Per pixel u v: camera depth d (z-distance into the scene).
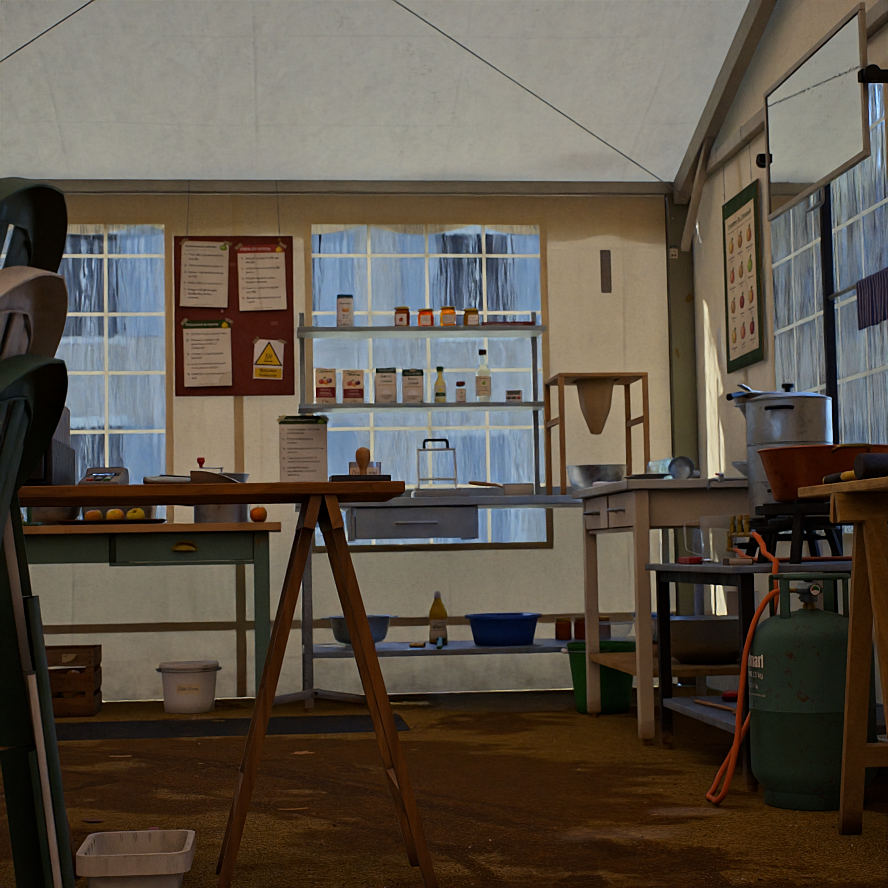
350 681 7.367
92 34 6.347
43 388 1.761
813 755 3.898
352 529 6.657
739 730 3.987
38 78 6.595
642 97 6.968
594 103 6.988
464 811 4.019
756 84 6.615
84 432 7.323
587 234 7.615
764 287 6.547
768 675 3.968
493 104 6.944
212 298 7.388
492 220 7.572
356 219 7.504
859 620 3.500
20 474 1.867
